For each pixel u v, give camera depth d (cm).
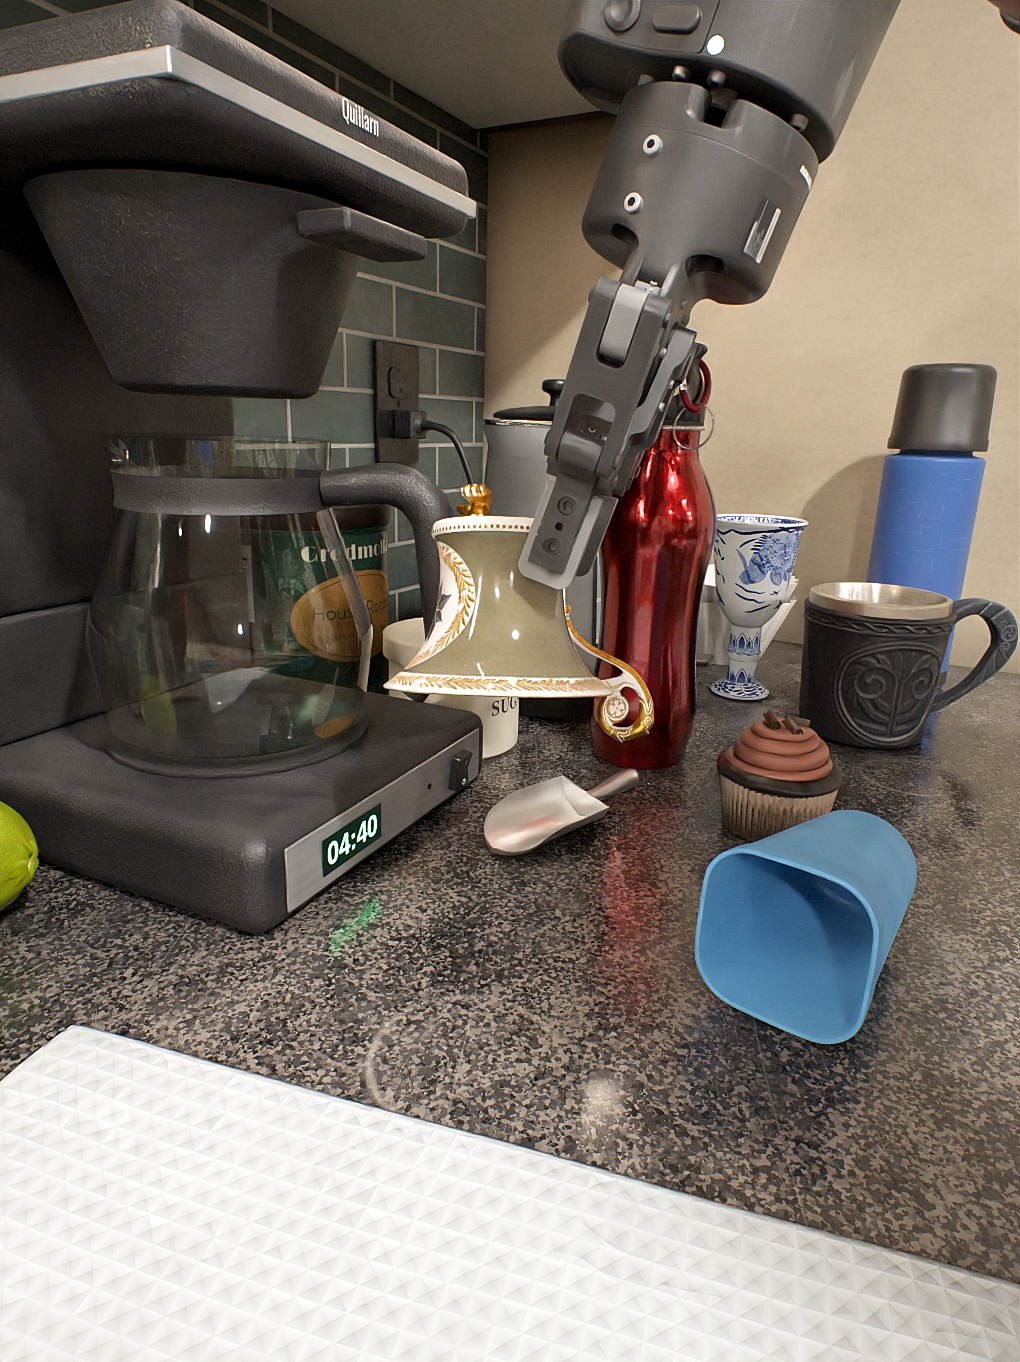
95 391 44.7
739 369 85.8
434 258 87.4
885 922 30.1
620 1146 26.0
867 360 80.2
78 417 44.1
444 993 32.7
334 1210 23.2
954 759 58.2
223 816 36.5
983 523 78.8
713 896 32.9
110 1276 21.3
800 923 37.3
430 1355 19.7
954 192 74.1
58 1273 21.4
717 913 33.5
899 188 75.9
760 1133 26.7
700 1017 31.8
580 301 92.0
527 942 36.0
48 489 43.2
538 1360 19.7
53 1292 20.9
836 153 77.6
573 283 91.9
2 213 39.2
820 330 81.5
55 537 43.9
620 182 29.6
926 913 39.3
